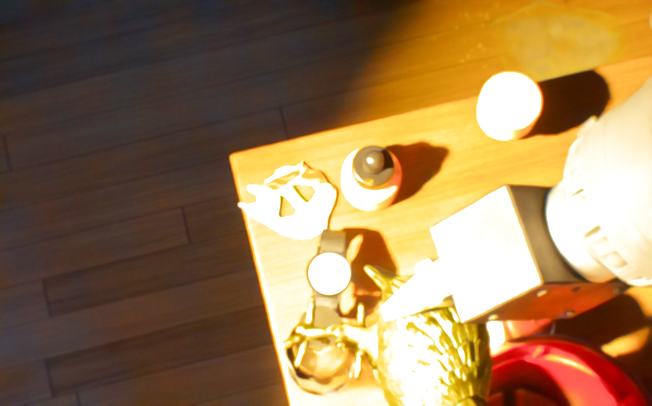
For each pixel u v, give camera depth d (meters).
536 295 0.744
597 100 1.196
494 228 0.745
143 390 1.934
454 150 1.185
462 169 1.181
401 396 0.815
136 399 1.931
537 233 0.739
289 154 1.185
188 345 1.949
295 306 1.153
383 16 2.067
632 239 0.695
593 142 0.713
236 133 2.024
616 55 2.051
